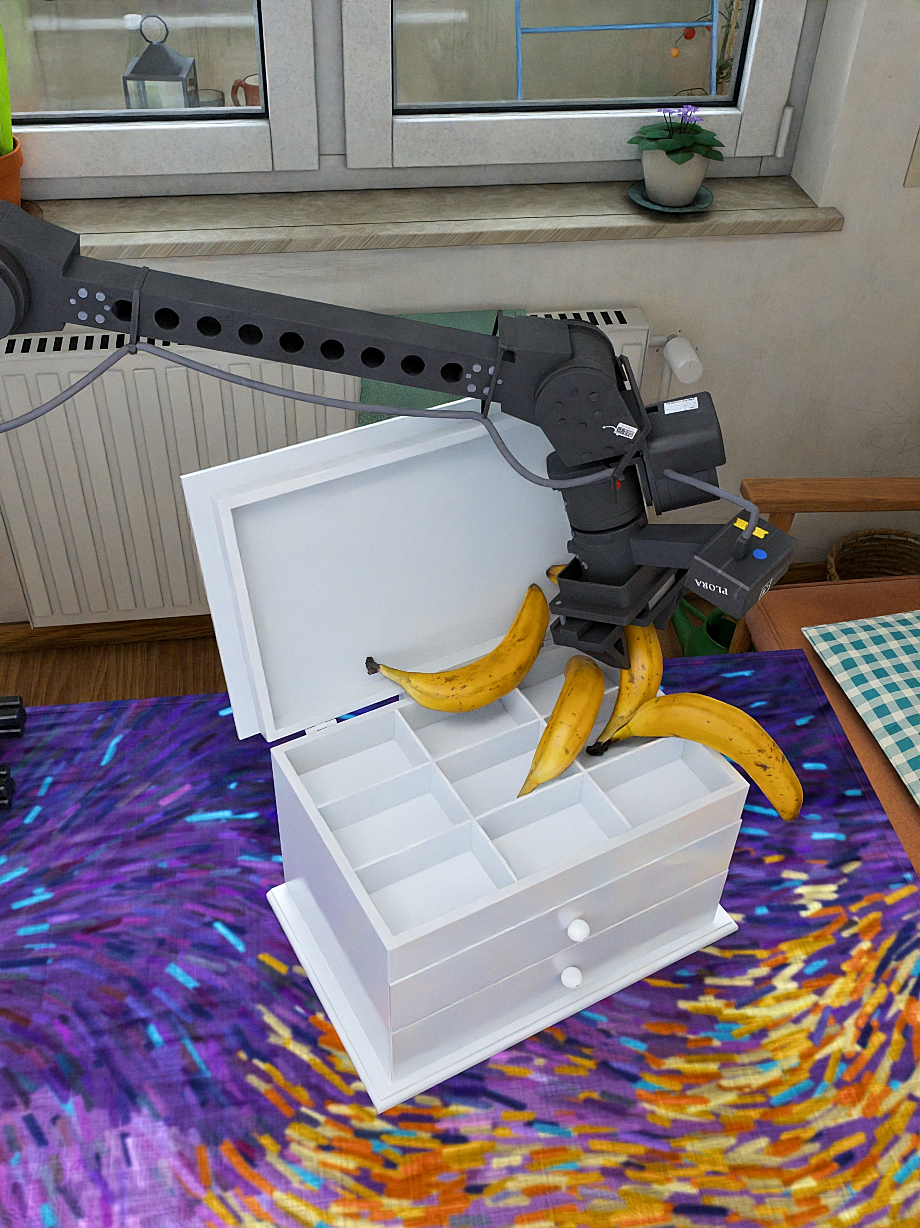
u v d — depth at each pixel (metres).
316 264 1.958
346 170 1.995
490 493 0.941
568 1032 0.937
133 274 0.783
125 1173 0.848
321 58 1.874
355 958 0.871
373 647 0.943
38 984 0.956
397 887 0.858
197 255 1.873
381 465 0.865
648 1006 0.956
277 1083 0.900
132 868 1.041
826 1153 0.872
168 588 2.222
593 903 0.880
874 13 1.823
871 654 1.777
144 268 0.790
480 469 0.928
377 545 0.910
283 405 1.997
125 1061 0.910
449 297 2.032
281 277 1.964
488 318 1.987
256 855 1.055
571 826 0.902
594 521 0.875
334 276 1.977
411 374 0.823
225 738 1.156
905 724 1.675
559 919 0.868
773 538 0.832
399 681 0.936
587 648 0.912
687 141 1.896
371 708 1.190
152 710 1.181
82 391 1.926
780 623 1.896
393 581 0.929
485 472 0.931
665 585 0.918
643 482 0.862
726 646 2.360
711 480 0.852
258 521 0.855
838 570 2.468
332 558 0.895
